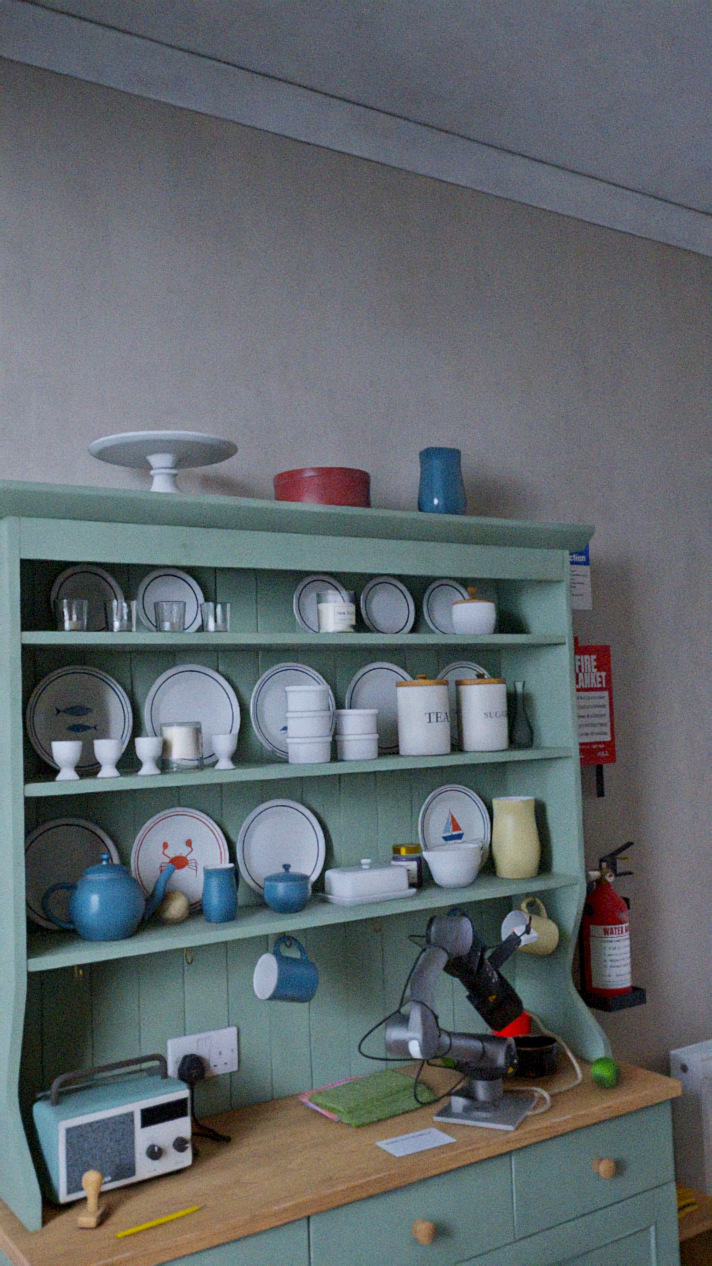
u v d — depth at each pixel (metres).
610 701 2.876
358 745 2.254
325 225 2.563
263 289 2.460
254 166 2.472
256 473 2.414
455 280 2.762
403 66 2.397
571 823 2.498
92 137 2.268
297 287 2.509
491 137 2.714
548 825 2.560
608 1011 2.683
